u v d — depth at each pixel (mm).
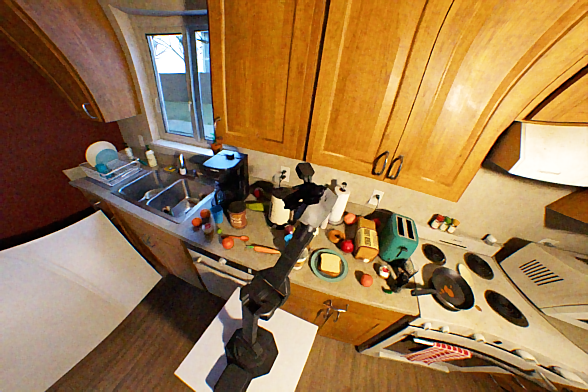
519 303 798
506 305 769
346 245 965
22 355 792
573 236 899
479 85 458
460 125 540
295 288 926
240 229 1045
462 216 1047
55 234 873
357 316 937
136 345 1076
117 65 1030
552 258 780
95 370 963
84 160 1289
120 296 1084
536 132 457
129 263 1191
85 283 938
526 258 866
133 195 1291
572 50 391
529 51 400
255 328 441
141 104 1262
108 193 1112
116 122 1457
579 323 729
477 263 1010
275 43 566
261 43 576
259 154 1236
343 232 1133
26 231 1121
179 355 1089
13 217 1071
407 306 766
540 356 662
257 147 831
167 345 1122
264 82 658
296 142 772
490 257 1069
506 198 888
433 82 499
